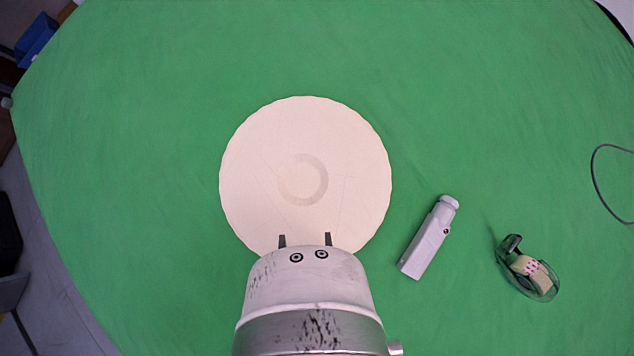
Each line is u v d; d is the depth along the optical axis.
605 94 0.257
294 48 0.288
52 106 0.313
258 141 0.254
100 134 0.297
